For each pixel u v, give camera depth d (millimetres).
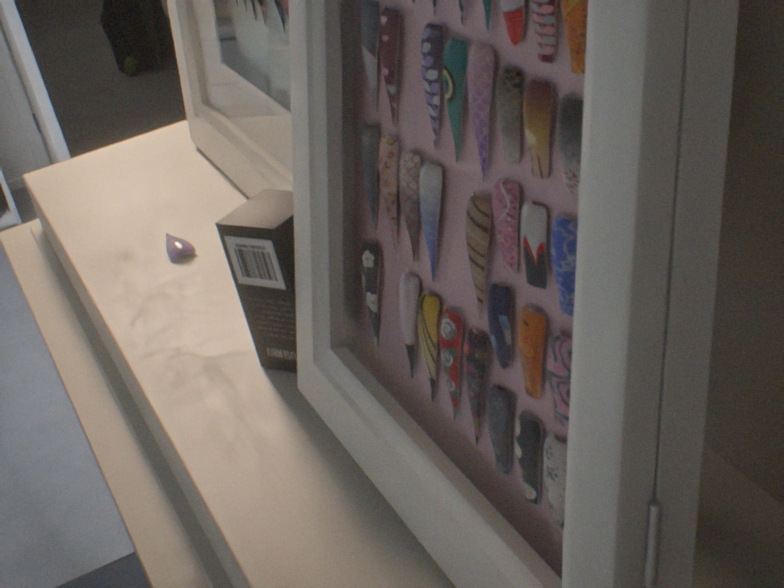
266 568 489
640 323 329
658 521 347
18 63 5254
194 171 878
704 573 444
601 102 326
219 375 625
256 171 777
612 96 321
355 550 489
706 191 326
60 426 3820
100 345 766
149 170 896
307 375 571
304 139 536
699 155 322
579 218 348
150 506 618
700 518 470
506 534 423
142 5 6805
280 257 581
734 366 463
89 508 3417
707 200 327
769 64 378
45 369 4155
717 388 480
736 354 458
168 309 699
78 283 782
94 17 8290
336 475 534
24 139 5663
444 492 454
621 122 319
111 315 705
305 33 519
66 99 6784
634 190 318
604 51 322
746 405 465
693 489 354
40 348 4292
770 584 434
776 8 365
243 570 491
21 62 4908
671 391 340
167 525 601
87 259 779
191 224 797
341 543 494
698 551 454
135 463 653
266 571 488
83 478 3550
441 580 465
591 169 334
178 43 885
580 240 349
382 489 502
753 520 464
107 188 879
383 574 474
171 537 593
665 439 344
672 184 321
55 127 4854
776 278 416
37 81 4778
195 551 574
